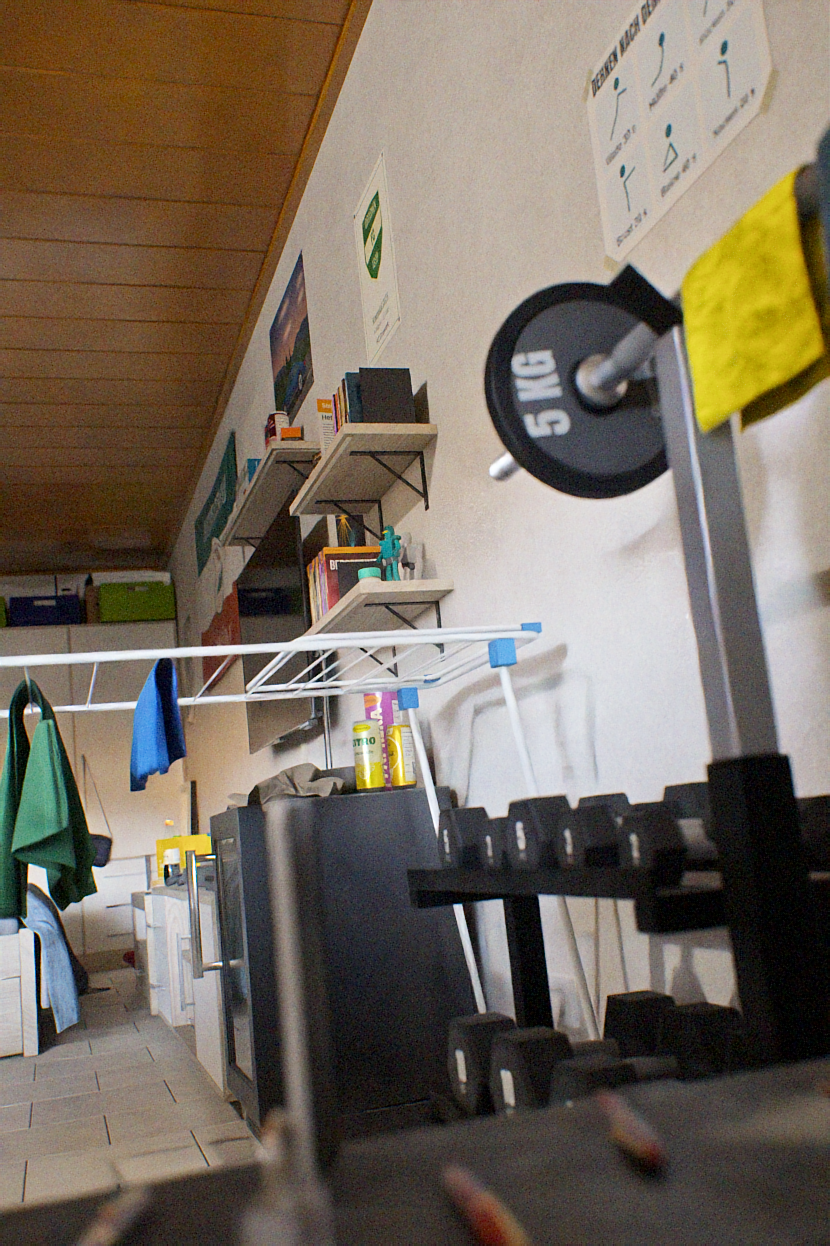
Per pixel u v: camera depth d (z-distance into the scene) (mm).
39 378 4762
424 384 2559
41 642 7207
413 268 2594
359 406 2491
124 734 7242
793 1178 481
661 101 1567
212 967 2529
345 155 3088
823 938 985
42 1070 3732
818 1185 469
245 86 3084
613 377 1104
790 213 823
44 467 5807
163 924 4031
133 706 2141
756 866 896
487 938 2347
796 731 1348
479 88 2178
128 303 4199
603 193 1732
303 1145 509
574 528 1877
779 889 898
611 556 1760
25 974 4075
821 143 779
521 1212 471
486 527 2245
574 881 1090
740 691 926
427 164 2473
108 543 7289
